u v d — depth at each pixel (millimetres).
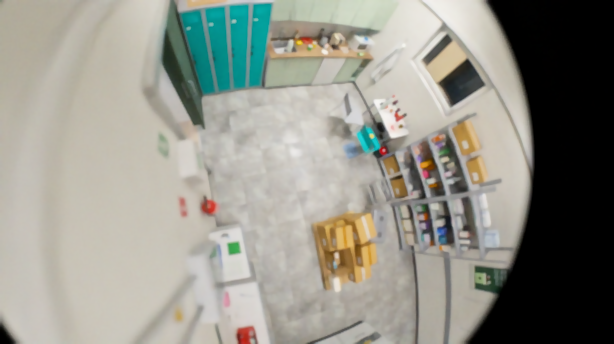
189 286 797
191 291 908
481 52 787
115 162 540
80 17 303
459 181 1476
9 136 166
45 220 225
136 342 324
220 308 983
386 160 2751
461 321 900
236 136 3111
